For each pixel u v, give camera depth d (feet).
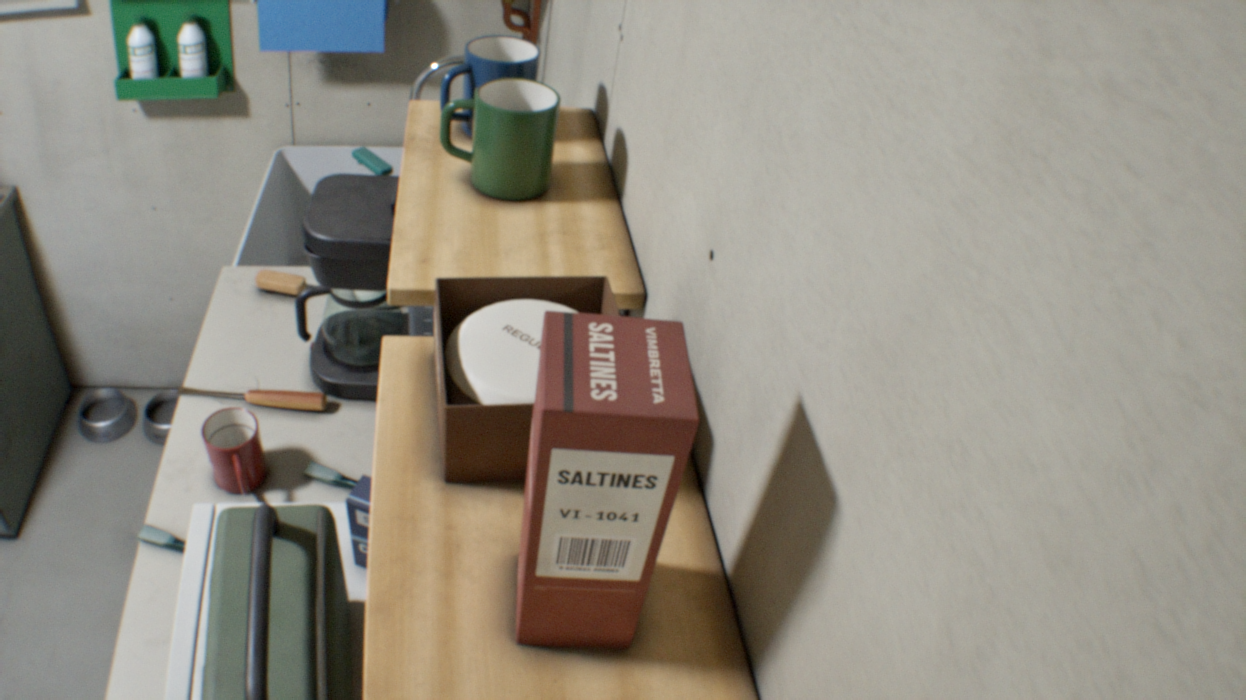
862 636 1.131
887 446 1.094
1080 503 0.717
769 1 1.501
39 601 5.922
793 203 1.415
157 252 6.993
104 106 6.023
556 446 1.168
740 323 1.671
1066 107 0.737
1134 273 0.655
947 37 0.938
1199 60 0.562
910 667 0.998
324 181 3.977
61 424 7.410
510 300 2.038
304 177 6.672
